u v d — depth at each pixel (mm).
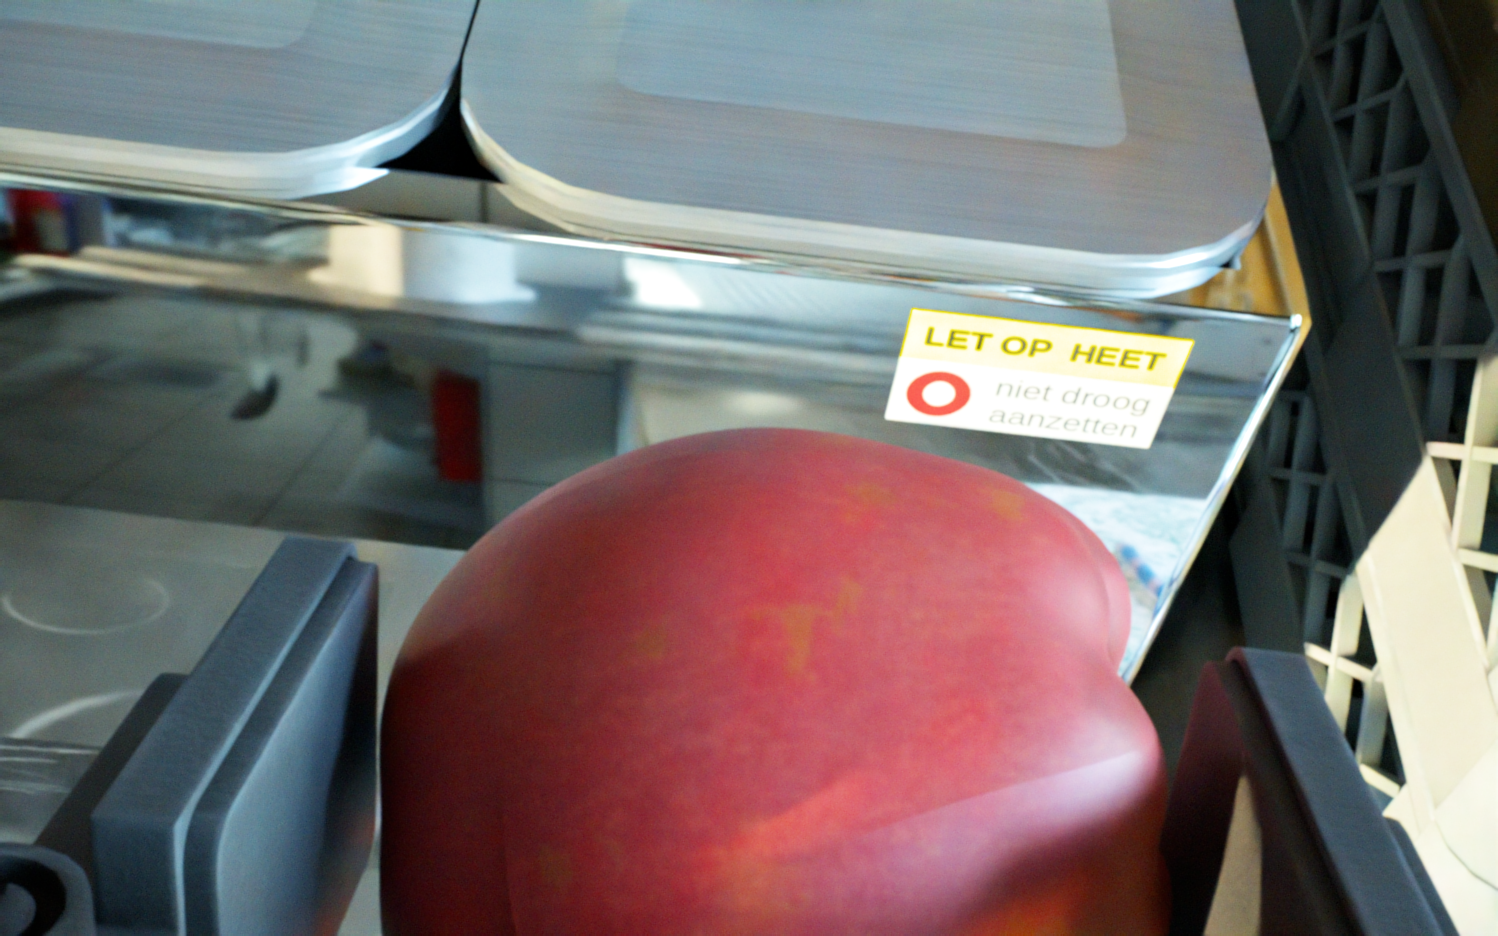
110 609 428
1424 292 482
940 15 374
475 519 390
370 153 331
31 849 96
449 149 517
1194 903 127
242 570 411
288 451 376
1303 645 530
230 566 410
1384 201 507
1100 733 115
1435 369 457
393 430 368
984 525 122
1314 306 557
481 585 127
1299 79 590
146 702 121
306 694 115
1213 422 350
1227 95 367
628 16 361
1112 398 346
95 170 322
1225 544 618
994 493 126
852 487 123
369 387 358
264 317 343
